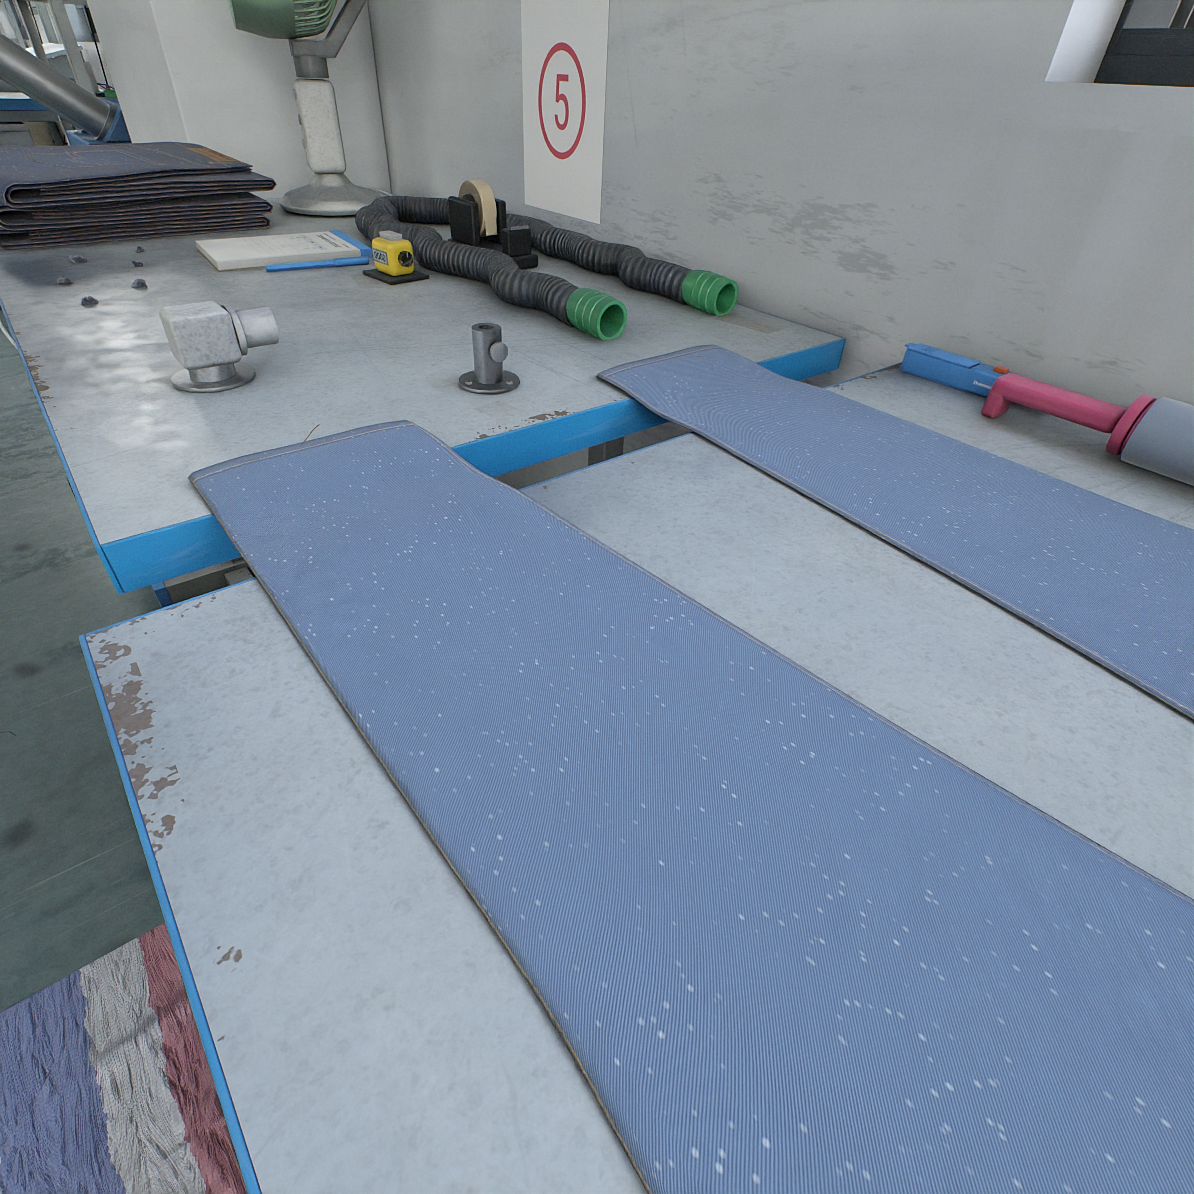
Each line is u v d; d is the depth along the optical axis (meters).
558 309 0.756
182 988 0.905
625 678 0.318
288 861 0.245
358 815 0.261
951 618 0.372
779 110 0.771
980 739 0.304
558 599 0.364
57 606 1.509
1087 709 0.321
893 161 0.697
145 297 0.790
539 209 1.161
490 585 0.371
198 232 1.071
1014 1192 0.176
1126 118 0.549
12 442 2.115
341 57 1.358
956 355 0.663
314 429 0.529
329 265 0.934
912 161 0.683
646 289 0.885
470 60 1.162
